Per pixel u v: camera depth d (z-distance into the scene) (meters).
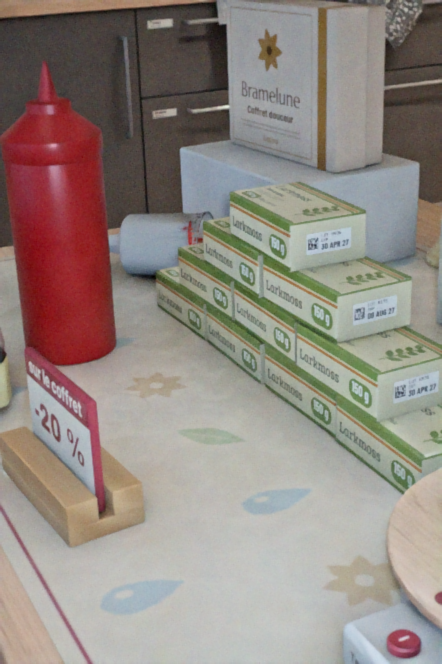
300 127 1.041
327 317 0.694
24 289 0.837
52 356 0.846
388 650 0.471
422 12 3.392
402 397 0.664
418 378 0.665
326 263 0.730
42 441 0.674
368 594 0.555
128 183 3.121
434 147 3.597
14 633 0.535
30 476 0.640
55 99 0.799
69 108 0.802
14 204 0.810
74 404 0.605
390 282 0.696
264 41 1.059
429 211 1.236
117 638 0.528
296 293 0.725
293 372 0.753
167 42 3.029
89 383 0.815
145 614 0.545
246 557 0.590
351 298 0.684
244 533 0.613
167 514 0.635
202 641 0.524
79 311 0.833
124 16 2.945
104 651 0.519
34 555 0.599
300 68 1.018
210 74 3.124
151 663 0.510
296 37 1.012
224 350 0.855
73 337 0.840
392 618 0.493
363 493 0.650
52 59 2.893
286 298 0.739
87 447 0.603
